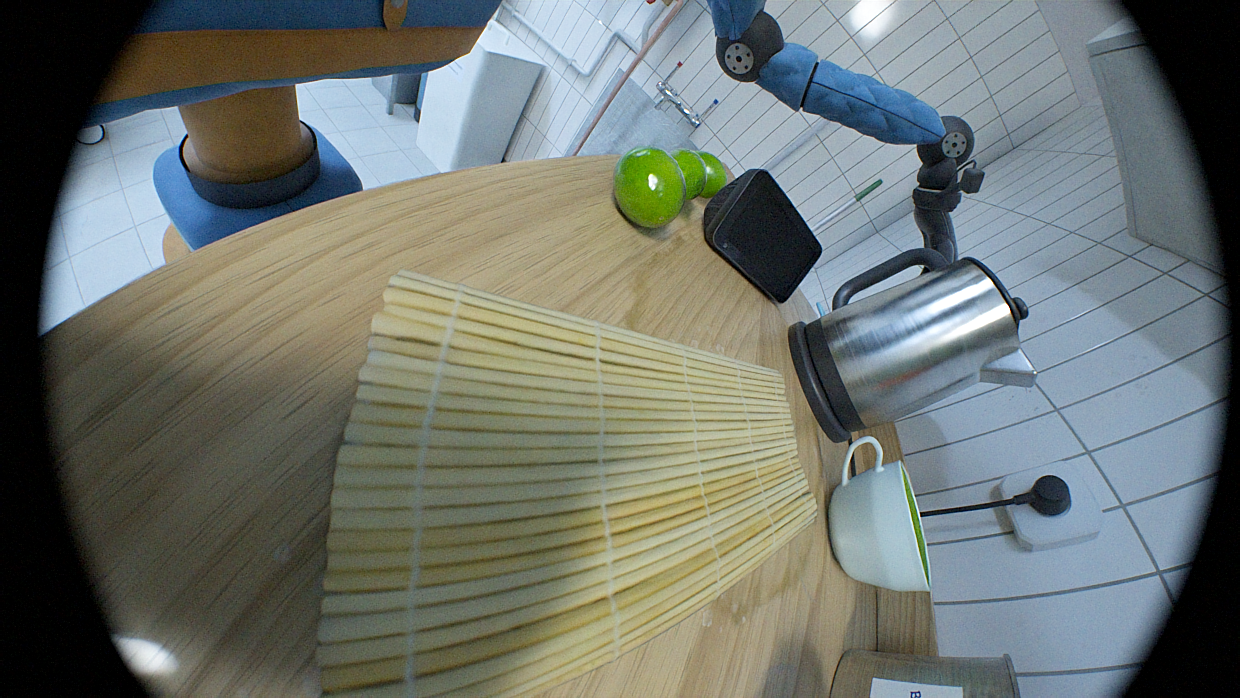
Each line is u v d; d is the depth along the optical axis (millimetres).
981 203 480
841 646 141
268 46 55
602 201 168
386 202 78
